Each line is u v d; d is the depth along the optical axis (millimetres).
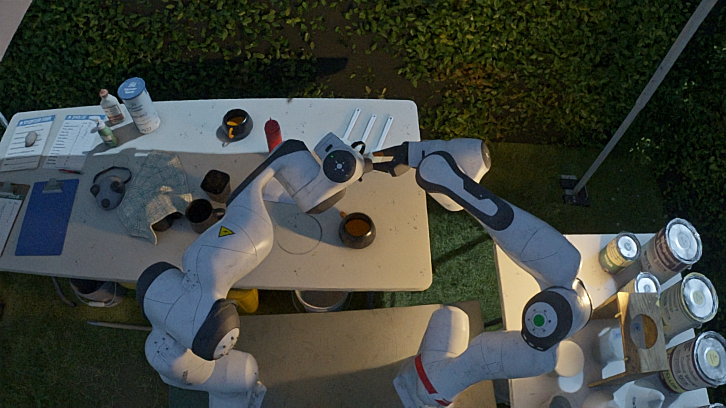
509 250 889
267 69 2033
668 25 1640
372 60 1997
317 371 1334
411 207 1460
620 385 1171
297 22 1796
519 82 2099
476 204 903
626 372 983
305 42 1896
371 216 1438
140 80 1442
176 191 1444
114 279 1295
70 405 1706
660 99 2126
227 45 1890
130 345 1887
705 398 1133
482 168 1029
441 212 2262
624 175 2437
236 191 836
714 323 1852
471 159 1028
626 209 2356
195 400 1263
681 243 1214
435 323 1052
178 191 1447
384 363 1355
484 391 1314
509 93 2172
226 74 2049
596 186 2390
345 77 2092
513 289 1329
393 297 2073
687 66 1884
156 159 1515
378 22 1757
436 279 2124
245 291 1642
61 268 1292
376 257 1368
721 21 1612
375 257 1368
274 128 1385
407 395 1297
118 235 1365
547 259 825
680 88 1985
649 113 2179
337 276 1333
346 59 1990
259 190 860
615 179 2408
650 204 2334
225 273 728
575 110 2138
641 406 1091
